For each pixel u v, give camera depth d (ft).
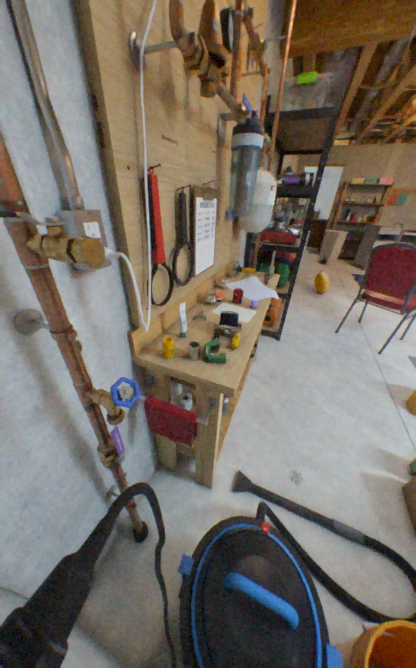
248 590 1.412
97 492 2.218
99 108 1.269
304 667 1.333
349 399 4.973
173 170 1.982
